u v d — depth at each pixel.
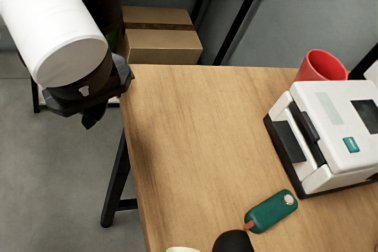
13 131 1.525
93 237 1.361
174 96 0.709
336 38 1.023
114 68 0.414
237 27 1.460
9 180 1.392
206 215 0.575
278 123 0.643
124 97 0.671
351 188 0.701
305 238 0.602
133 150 0.609
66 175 1.480
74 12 0.251
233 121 0.715
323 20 1.070
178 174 0.606
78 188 1.462
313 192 0.616
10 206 1.333
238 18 1.420
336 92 0.652
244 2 1.371
